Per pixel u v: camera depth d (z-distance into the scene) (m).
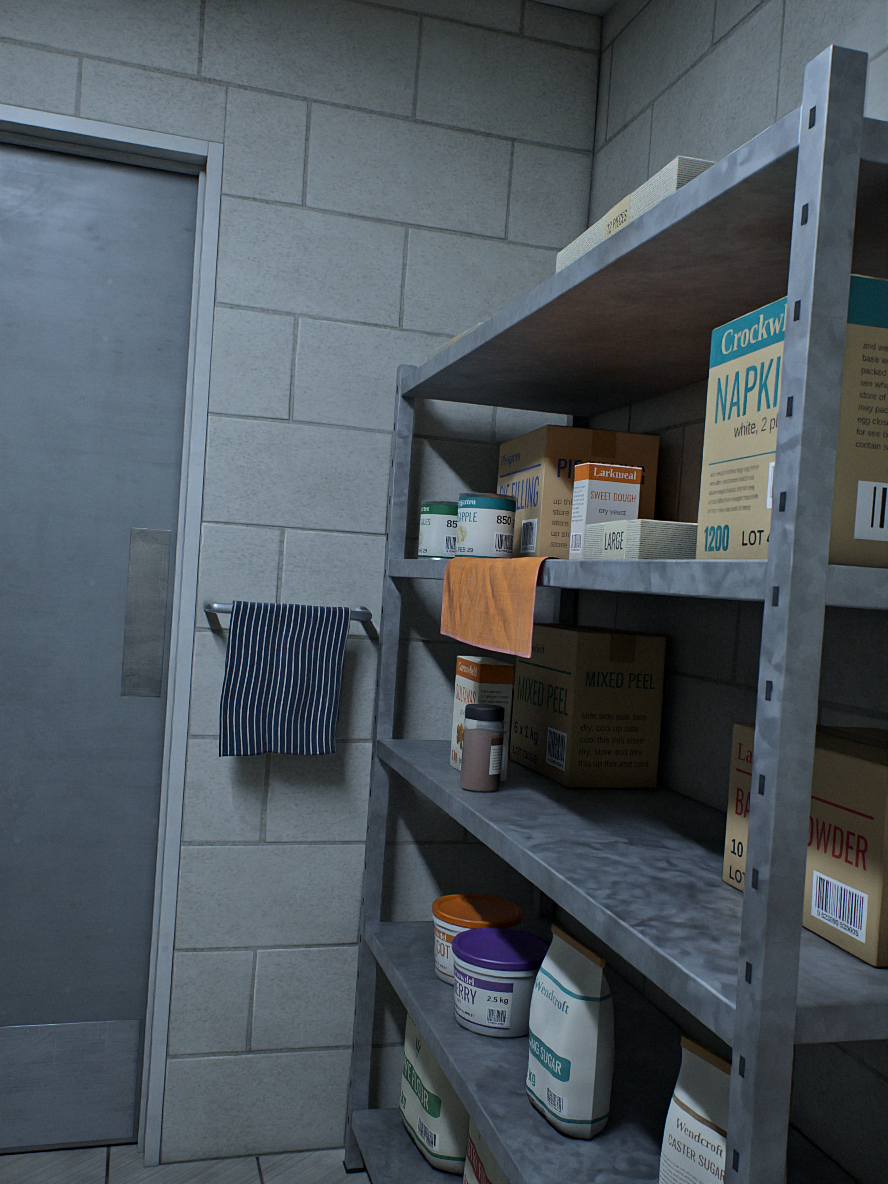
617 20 2.294
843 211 0.840
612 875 1.262
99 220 2.175
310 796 2.253
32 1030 2.197
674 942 1.035
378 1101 2.319
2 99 2.041
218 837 2.204
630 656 1.811
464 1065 1.584
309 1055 2.273
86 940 2.220
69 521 2.180
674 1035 1.744
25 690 2.169
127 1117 2.256
